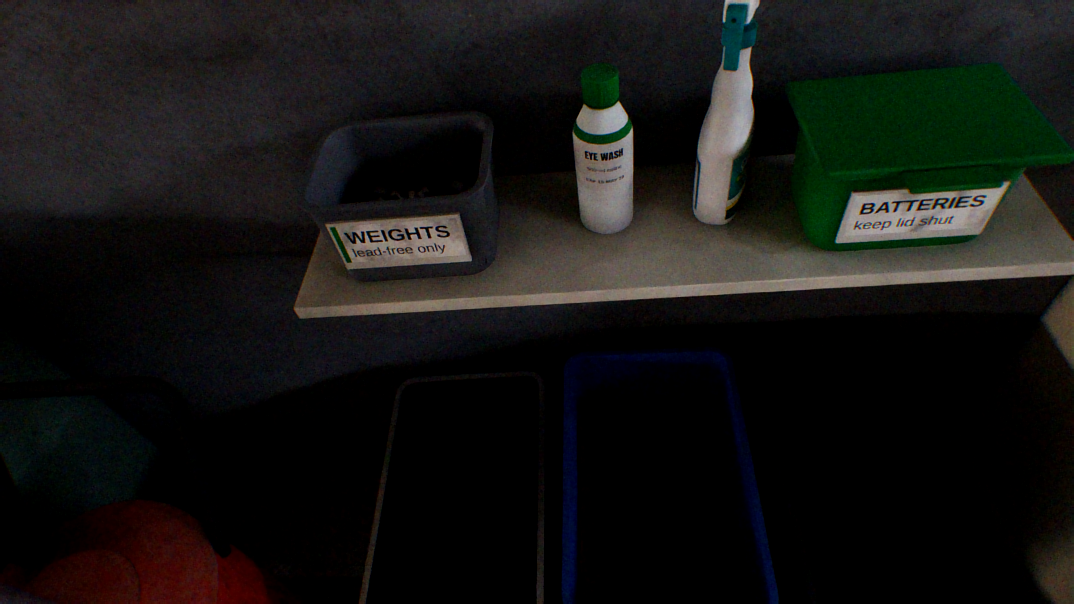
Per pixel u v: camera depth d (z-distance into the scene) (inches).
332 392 52.23
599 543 44.75
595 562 42.64
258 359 48.81
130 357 49.01
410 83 30.51
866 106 26.39
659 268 29.00
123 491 52.59
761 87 30.24
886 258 27.83
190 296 43.18
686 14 27.64
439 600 49.79
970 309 42.34
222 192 36.01
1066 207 35.47
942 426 37.93
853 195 25.29
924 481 40.30
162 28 28.67
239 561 38.65
